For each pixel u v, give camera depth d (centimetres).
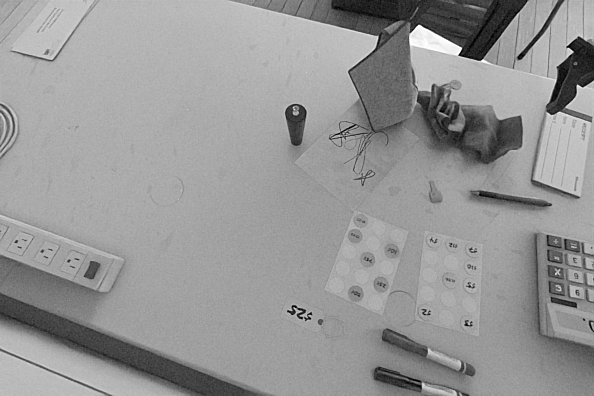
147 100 60.3
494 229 51.0
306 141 57.0
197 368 44.2
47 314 58.7
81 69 63.0
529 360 44.3
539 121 58.4
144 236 50.8
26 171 54.9
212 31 66.5
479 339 45.2
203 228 51.2
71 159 55.8
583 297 45.4
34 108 59.7
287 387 43.2
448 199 52.9
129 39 65.8
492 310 46.6
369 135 57.3
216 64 63.4
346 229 51.1
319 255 49.6
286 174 54.6
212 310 46.7
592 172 54.6
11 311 53.7
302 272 48.7
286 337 45.4
